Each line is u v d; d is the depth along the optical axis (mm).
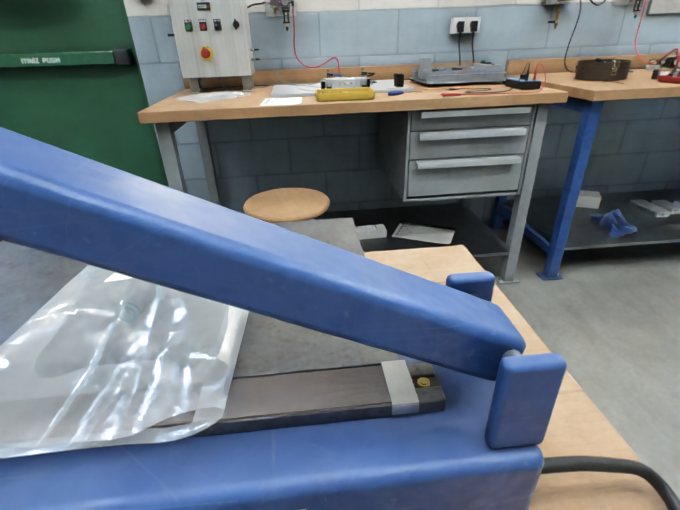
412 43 2086
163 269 132
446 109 1566
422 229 2164
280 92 1711
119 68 2146
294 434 176
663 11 2116
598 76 1801
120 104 2228
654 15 2138
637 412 1306
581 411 262
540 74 2145
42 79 2135
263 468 163
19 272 295
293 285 140
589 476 224
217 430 176
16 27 2019
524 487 170
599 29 2143
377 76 2126
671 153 2524
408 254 453
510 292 1920
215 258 132
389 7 2000
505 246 1950
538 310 1791
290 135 2244
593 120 1650
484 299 204
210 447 172
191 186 2325
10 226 120
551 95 1541
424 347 159
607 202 2416
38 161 125
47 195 118
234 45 1757
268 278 137
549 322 1716
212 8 1686
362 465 163
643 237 2006
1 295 268
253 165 2303
